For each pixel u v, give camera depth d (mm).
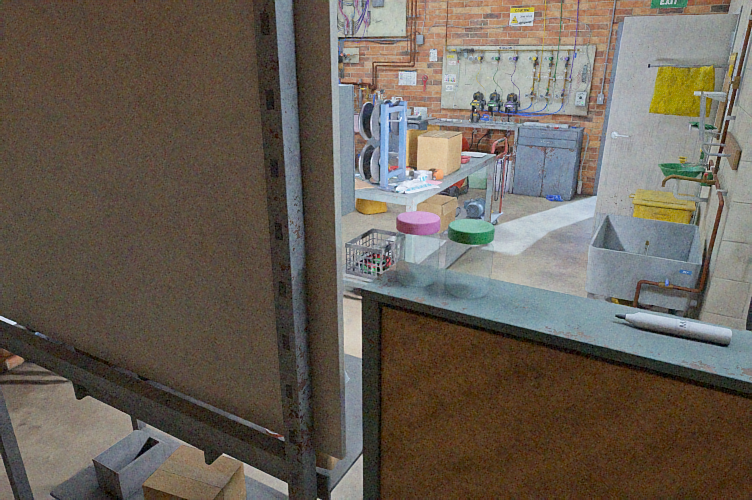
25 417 2587
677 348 606
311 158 797
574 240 5088
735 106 3206
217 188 916
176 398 1167
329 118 759
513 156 6636
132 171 1016
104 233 1126
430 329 732
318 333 903
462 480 788
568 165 6344
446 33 6962
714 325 658
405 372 778
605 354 612
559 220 5705
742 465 582
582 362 637
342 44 7808
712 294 2749
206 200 939
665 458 623
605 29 6129
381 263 3641
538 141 6430
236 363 1040
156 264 1070
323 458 1109
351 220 5684
